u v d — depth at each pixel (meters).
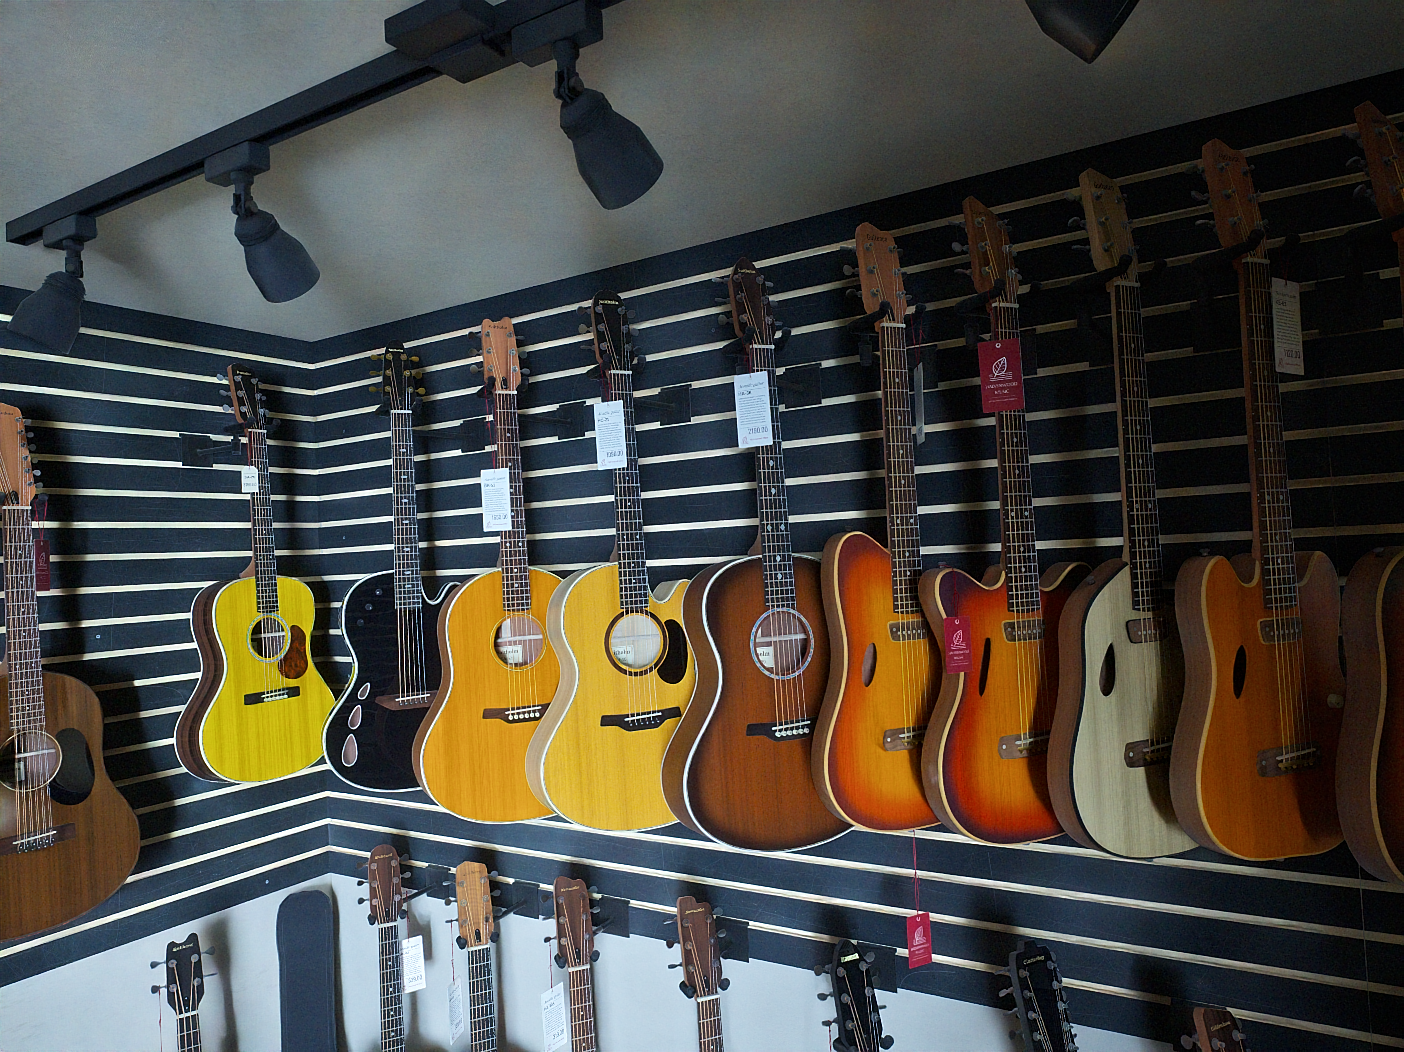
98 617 2.288
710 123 1.528
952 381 1.819
